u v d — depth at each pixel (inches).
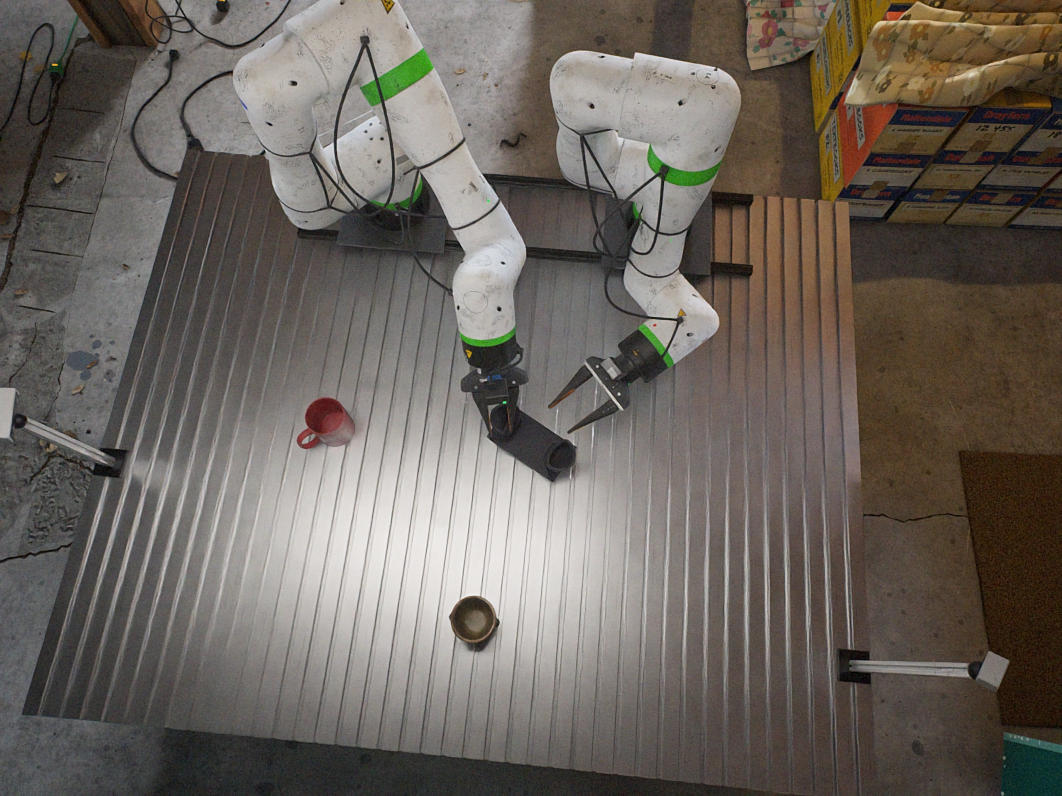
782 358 66.18
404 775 84.42
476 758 55.52
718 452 62.96
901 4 90.04
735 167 110.14
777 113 113.17
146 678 57.37
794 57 115.32
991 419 97.68
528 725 56.23
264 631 58.43
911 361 100.29
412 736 56.01
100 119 113.09
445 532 60.85
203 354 65.89
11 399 50.12
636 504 61.56
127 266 104.93
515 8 119.74
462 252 69.10
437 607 58.97
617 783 84.12
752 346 66.04
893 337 101.41
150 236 106.59
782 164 110.28
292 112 45.48
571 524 61.07
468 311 50.18
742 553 60.27
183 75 115.58
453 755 55.59
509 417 57.78
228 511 61.44
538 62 116.34
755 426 63.68
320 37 43.85
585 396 64.57
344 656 57.82
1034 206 101.53
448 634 58.32
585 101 44.96
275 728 56.65
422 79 47.02
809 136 111.83
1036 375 99.61
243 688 57.11
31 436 97.36
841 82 102.74
